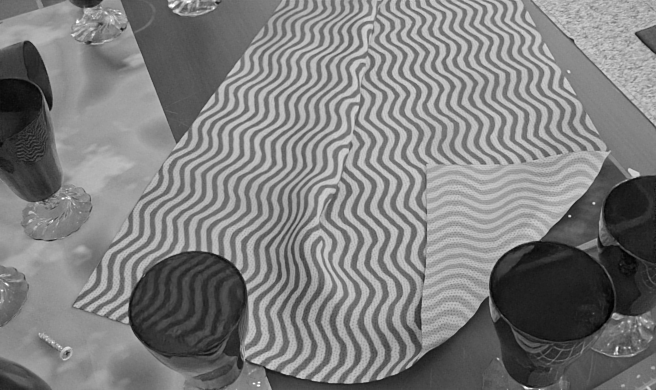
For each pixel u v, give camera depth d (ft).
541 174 1.871
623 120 2.022
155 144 2.071
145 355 1.667
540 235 1.756
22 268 1.839
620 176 1.887
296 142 2.010
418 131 2.026
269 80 2.187
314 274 1.690
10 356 1.689
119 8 2.470
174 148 2.051
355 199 1.894
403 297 1.706
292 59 2.214
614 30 5.854
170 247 1.843
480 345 1.636
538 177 1.868
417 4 2.383
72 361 1.670
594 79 2.127
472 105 2.073
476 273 1.690
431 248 1.781
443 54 2.212
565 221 1.813
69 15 2.465
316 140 1.985
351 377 1.599
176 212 1.910
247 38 2.337
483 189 1.882
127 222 1.901
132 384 1.625
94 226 1.905
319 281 1.683
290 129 2.050
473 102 2.080
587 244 1.767
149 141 2.080
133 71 2.268
